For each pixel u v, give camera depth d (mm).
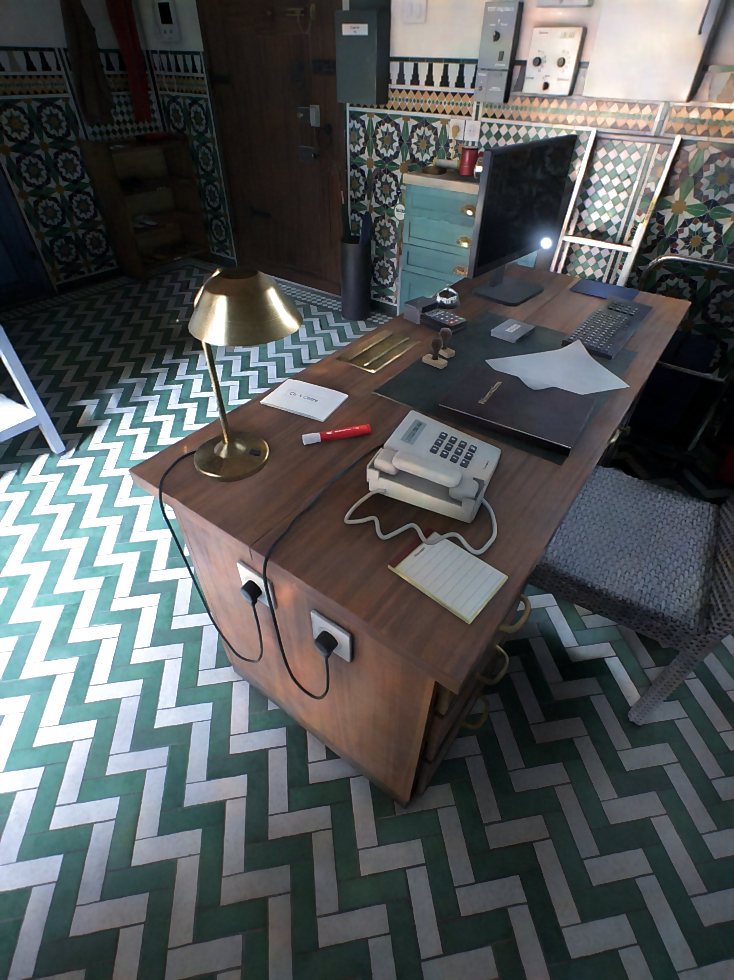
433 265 2620
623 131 2119
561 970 952
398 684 779
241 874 1054
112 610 1542
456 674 606
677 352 1964
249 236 3757
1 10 2711
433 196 2418
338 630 782
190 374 2677
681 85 1872
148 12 3190
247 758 1227
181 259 4146
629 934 994
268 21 2757
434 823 1131
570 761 1237
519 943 980
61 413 2367
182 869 1058
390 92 2587
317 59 2724
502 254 1449
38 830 1106
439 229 2492
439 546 753
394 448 853
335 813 1142
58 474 2028
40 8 2837
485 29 2161
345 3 2484
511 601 691
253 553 758
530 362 1230
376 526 784
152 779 1187
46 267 3389
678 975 950
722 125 1933
